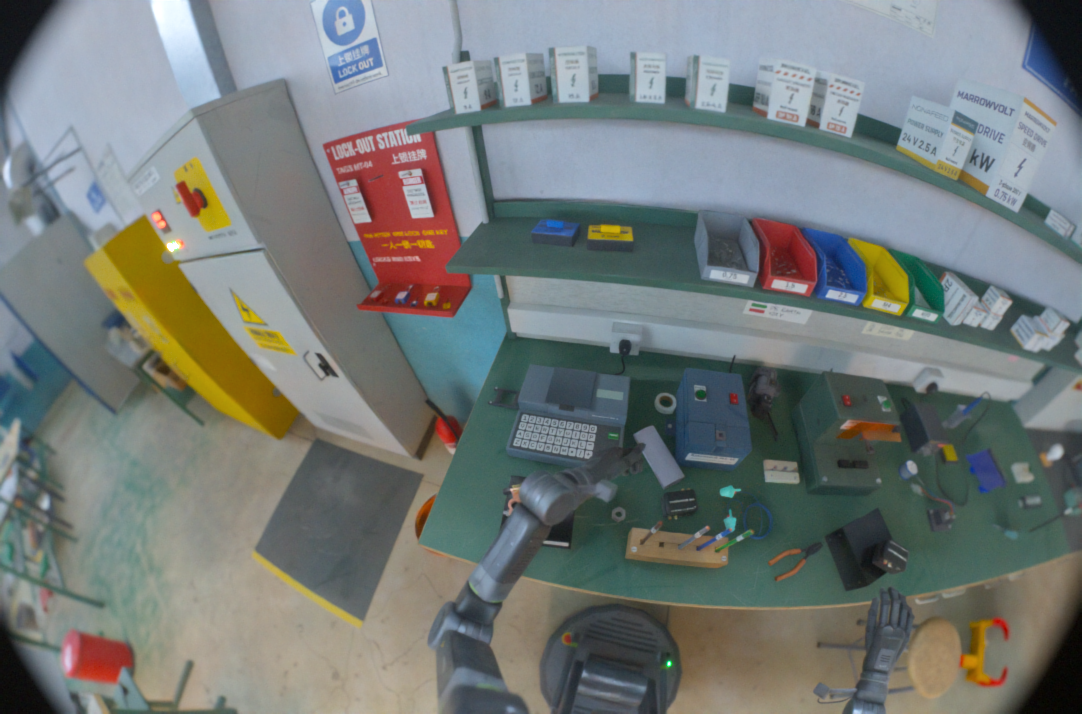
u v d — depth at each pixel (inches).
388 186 33.99
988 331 15.63
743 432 27.28
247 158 24.59
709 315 34.94
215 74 22.25
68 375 115.48
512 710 9.18
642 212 28.78
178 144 19.81
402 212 36.41
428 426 72.37
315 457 71.95
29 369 79.03
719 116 14.02
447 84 17.07
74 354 67.29
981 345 15.45
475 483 32.14
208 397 73.95
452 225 36.43
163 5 13.18
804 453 28.58
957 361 25.69
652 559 24.34
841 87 11.60
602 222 30.04
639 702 27.87
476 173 28.28
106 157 35.08
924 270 18.35
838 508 24.62
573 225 27.49
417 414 67.07
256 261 31.00
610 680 30.23
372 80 25.29
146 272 37.20
